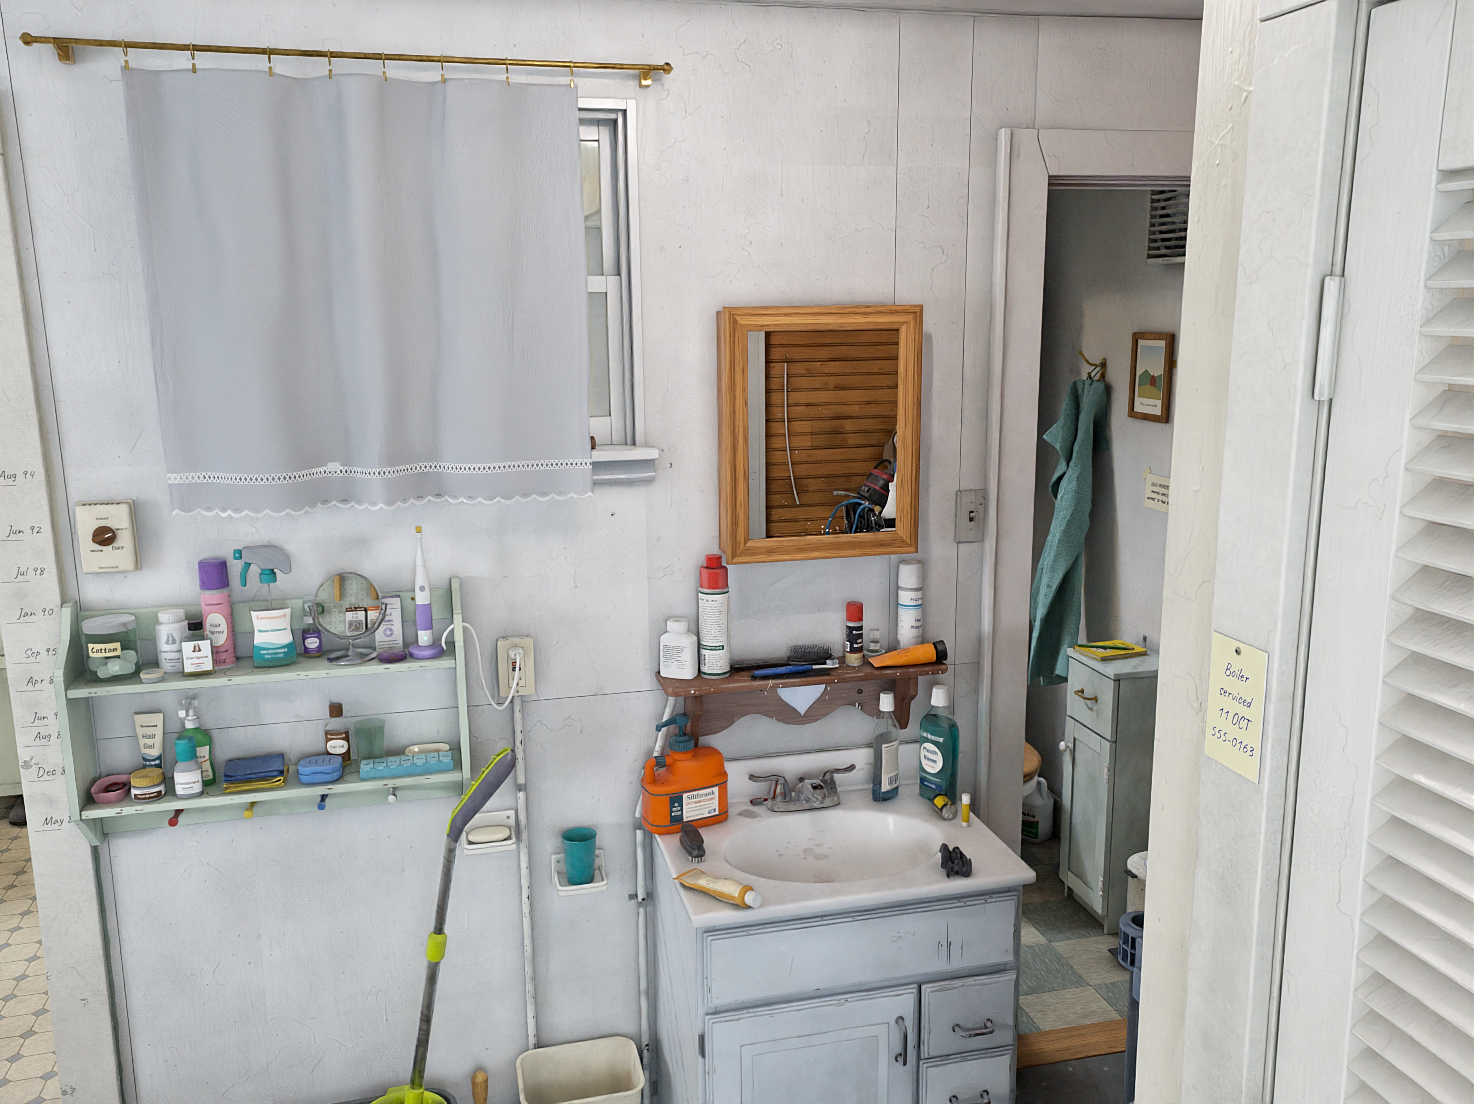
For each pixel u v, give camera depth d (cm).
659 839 245.0
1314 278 91.0
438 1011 257.9
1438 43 81.4
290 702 238.0
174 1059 246.3
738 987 220.2
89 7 207.8
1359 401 89.7
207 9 211.9
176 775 223.9
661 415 244.6
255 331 213.2
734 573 254.9
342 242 217.7
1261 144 95.1
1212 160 104.2
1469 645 83.1
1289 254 92.7
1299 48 90.6
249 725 237.4
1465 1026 84.4
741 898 214.8
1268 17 93.7
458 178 218.3
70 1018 237.8
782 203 242.2
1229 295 102.9
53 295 214.7
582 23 226.8
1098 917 368.3
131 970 240.8
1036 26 247.7
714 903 218.6
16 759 444.0
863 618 264.0
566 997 264.5
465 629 243.5
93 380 218.8
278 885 244.5
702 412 246.5
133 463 222.9
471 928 256.1
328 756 235.1
